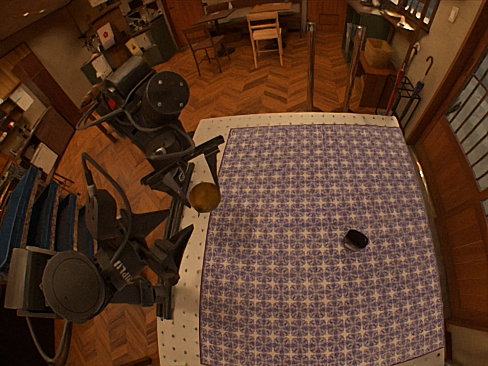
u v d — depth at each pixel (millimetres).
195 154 281
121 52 588
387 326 483
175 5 2003
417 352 435
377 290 537
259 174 704
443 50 1000
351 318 495
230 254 562
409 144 1762
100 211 105
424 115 1391
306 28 1057
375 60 1565
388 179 726
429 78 1243
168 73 171
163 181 242
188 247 557
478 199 935
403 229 635
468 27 706
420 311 503
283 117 850
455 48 881
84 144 1620
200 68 2354
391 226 638
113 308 832
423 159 1608
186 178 644
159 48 2282
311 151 765
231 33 2799
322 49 2654
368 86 1730
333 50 2657
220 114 1843
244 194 663
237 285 519
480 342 664
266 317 482
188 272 518
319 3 2541
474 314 828
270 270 551
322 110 1892
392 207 672
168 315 426
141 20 1786
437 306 506
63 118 1358
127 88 159
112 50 536
